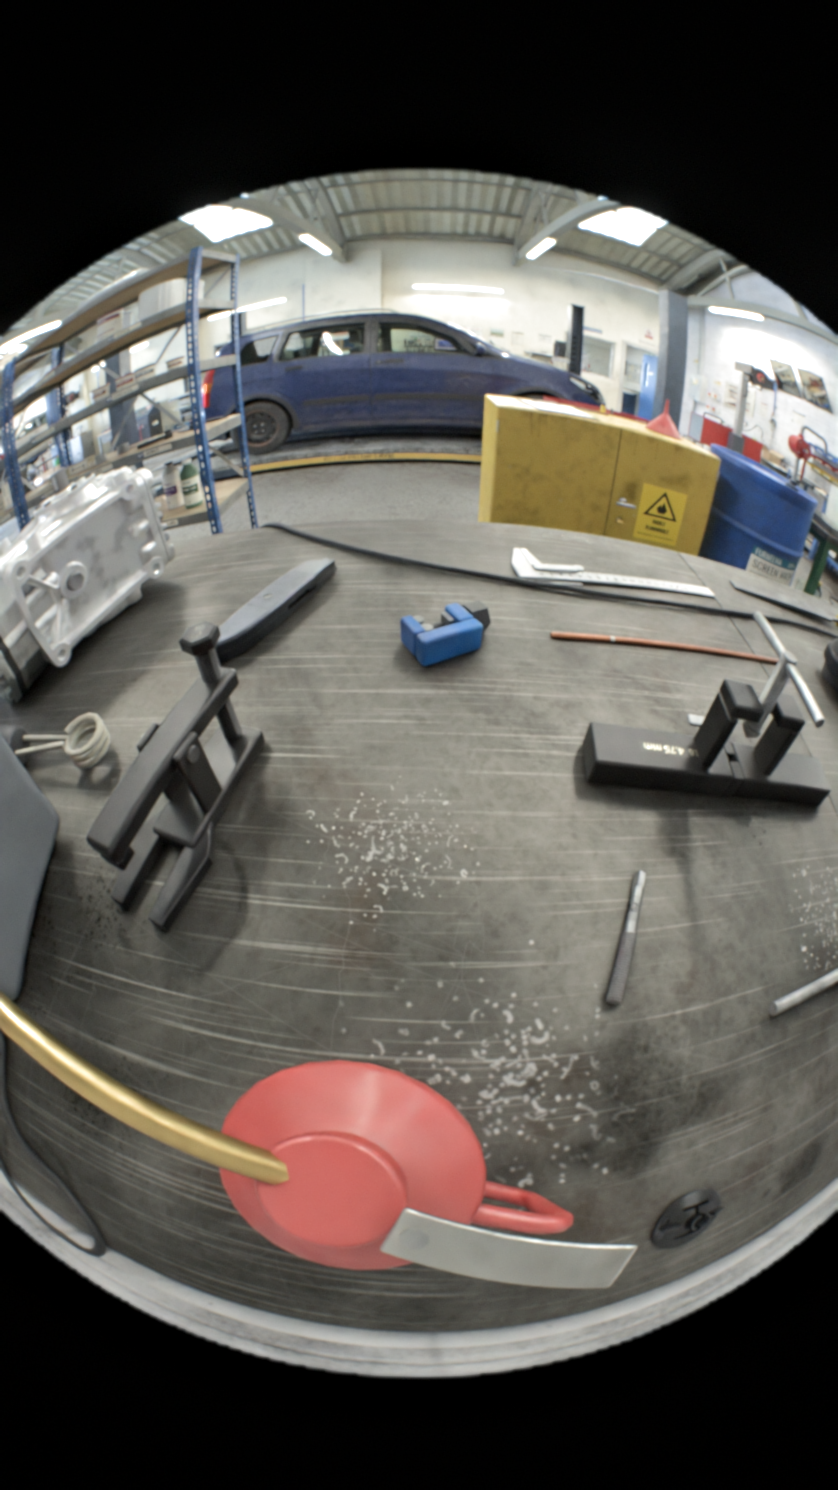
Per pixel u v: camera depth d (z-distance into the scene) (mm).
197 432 1292
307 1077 106
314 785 266
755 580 480
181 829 232
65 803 254
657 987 191
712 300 2198
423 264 3758
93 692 322
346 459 3442
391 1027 186
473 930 215
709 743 239
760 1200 92
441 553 442
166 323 958
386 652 339
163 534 377
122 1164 122
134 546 361
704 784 253
